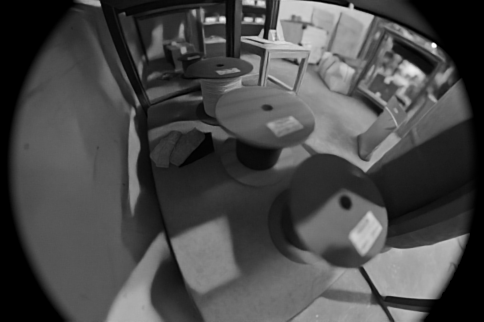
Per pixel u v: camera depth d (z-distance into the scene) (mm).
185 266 333
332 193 265
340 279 439
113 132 392
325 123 1012
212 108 635
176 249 358
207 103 625
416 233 264
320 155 321
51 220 100
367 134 788
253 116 357
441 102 187
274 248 376
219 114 357
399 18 112
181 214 418
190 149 502
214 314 266
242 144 436
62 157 153
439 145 191
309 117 374
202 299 287
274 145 304
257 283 320
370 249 197
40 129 106
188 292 411
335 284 430
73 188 166
